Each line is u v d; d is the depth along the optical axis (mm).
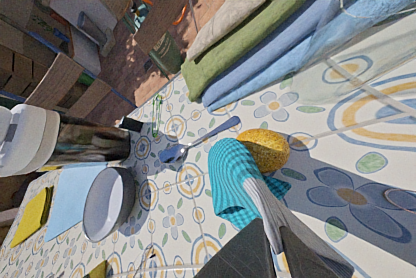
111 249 299
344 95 145
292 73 172
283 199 152
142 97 1691
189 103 260
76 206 417
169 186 248
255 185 61
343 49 155
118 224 255
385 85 137
